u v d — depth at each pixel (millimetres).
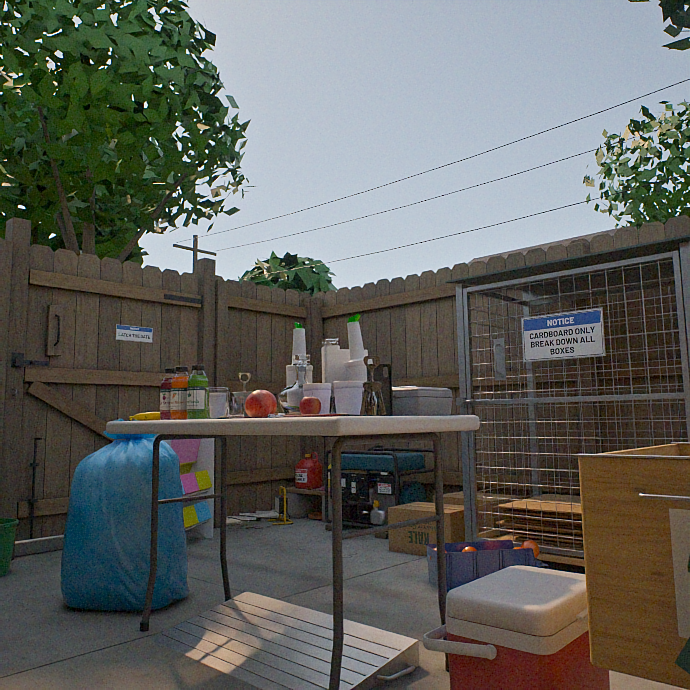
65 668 1911
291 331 5270
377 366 1850
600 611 1094
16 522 3164
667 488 1040
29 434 3632
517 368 3776
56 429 3746
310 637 2009
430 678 1797
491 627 1353
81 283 3905
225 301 4645
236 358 4825
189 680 1808
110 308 4068
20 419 3554
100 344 3996
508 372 4133
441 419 1773
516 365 4140
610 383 3720
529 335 3084
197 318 4547
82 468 2528
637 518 1067
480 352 4334
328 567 3175
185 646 2067
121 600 2437
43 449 3681
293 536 4044
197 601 2606
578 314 2925
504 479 4089
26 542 3589
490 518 3620
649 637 1039
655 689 1702
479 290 3314
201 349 4509
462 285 3383
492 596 1399
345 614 2401
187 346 4463
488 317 4314
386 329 4918
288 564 3255
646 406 3573
